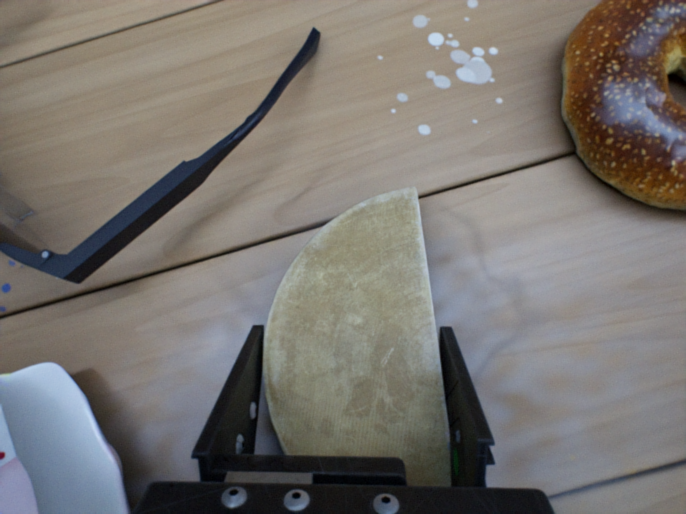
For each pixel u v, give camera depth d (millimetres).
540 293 226
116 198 256
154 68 271
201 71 268
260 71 265
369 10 267
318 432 194
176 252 247
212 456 141
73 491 203
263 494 126
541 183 237
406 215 210
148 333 239
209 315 239
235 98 263
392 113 252
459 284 231
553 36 253
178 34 275
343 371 197
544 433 213
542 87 248
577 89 222
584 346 220
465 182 242
